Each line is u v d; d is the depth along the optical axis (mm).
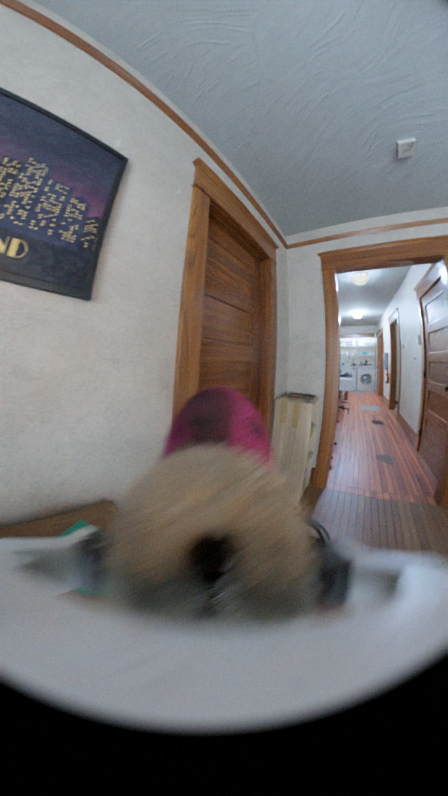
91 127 488
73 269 475
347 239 1632
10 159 315
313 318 1774
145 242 679
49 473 383
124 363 600
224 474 51
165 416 707
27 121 321
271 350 1467
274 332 1527
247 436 114
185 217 844
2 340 348
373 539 688
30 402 383
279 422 1450
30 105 309
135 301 643
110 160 541
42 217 403
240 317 1347
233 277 1307
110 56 480
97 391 524
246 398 1340
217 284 1137
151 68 591
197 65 585
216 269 1164
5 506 275
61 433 430
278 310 1682
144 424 635
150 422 654
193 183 895
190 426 124
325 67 488
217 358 1102
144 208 675
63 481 405
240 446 103
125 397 592
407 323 2538
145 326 669
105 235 562
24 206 365
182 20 370
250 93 714
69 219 460
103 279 559
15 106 282
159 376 701
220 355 1124
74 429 458
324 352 1660
